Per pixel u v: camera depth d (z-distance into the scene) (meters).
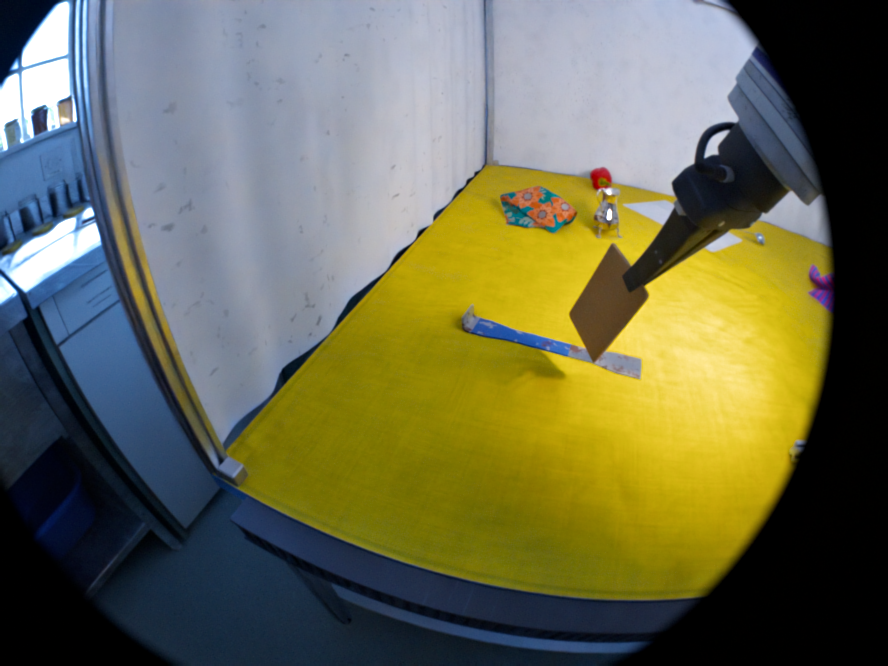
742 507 0.212
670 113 0.977
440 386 0.422
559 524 0.262
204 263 0.305
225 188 0.309
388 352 0.476
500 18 1.067
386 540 0.266
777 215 0.910
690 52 0.830
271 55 0.314
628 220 0.863
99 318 0.596
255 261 0.378
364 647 0.630
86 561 0.552
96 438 0.656
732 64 0.762
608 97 1.059
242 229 0.348
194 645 0.558
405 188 0.686
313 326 0.480
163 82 0.222
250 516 0.283
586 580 0.210
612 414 0.360
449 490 0.306
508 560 0.240
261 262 0.388
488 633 0.506
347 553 0.257
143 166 0.229
